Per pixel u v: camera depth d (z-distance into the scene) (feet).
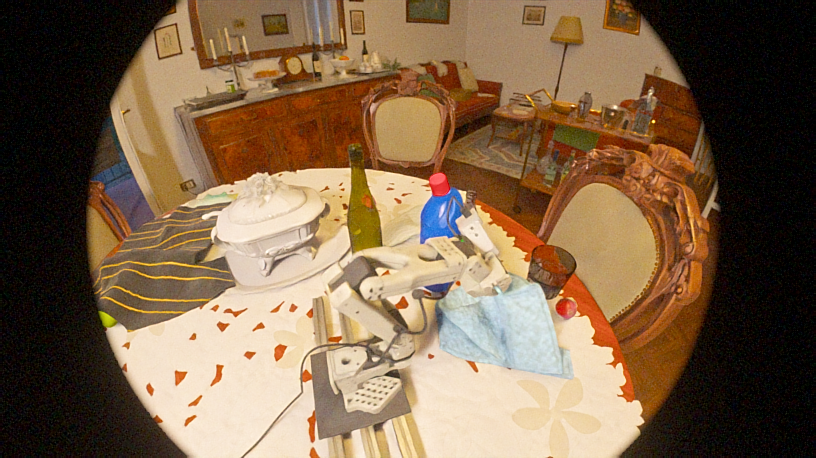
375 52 8.733
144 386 1.314
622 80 10.664
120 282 1.710
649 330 1.468
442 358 1.548
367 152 9.581
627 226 1.881
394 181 3.360
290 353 1.574
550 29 11.556
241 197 1.832
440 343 1.586
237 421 1.245
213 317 1.767
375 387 1.286
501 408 1.310
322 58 8.619
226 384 1.400
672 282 1.391
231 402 1.322
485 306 1.743
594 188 2.343
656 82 9.157
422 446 1.183
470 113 12.275
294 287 1.998
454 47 13.743
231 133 5.972
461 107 11.510
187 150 6.645
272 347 1.603
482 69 14.566
